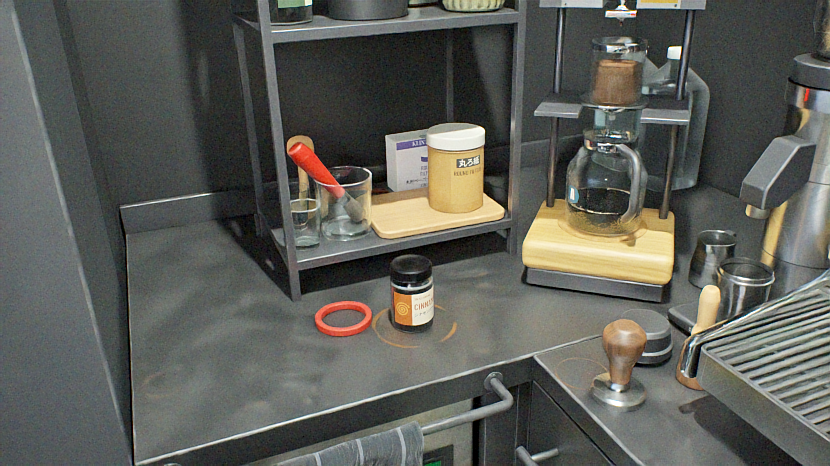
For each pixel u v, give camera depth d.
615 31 1.379
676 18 1.285
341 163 1.257
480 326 0.852
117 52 1.043
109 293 0.821
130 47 1.048
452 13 0.886
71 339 0.657
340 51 1.177
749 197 0.733
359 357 0.797
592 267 0.889
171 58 1.076
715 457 0.635
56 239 0.616
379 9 0.835
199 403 0.727
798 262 0.766
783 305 0.680
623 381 0.702
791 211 0.755
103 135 1.081
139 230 1.144
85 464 0.713
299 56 1.153
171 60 1.077
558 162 1.425
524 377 0.803
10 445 0.673
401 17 0.860
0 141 0.569
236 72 1.123
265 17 0.765
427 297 0.829
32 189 0.592
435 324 0.859
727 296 0.771
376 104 1.240
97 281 0.727
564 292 0.925
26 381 0.655
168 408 0.720
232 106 1.141
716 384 0.631
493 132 1.358
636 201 0.840
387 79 1.229
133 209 1.127
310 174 0.919
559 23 0.901
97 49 1.031
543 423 0.799
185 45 1.077
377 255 1.043
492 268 0.994
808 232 0.748
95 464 0.718
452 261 1.018
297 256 0.912
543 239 0.911
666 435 0.664
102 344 0.673
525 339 0.823
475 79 1.298
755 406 0.591
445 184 0.986
